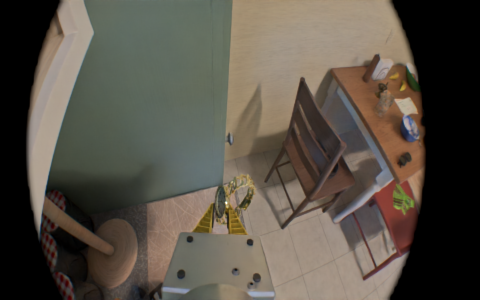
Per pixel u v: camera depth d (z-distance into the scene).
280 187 1.594
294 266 1.294
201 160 0.465
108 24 0.210
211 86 0.319
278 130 1.588
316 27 0.989
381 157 0.965
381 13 0.989
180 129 0.371
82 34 0.177
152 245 0.479
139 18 0.217
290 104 1.393
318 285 1.232
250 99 1.251
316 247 1.362
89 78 0.248
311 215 1.484
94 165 0.374
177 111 0.337
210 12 0.236
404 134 0.910
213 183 0.567
